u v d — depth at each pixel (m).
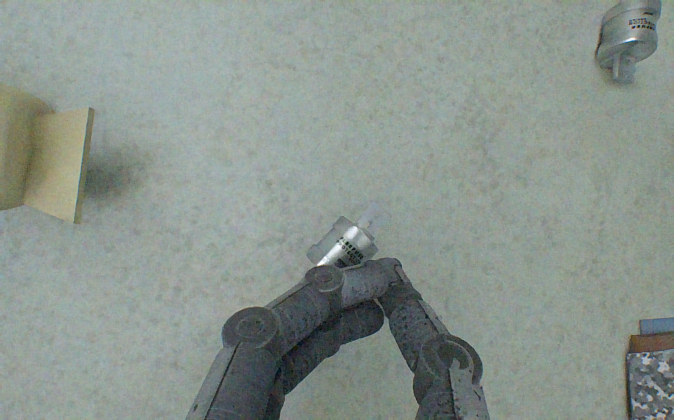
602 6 0.213
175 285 0.166
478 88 0.197
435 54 0.194
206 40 0.175
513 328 0.192
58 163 0.137
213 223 0.170
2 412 0.152
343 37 0.186
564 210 0.201
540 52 0.204
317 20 0.184
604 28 0.202
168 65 0.171
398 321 0.117
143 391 0.161
